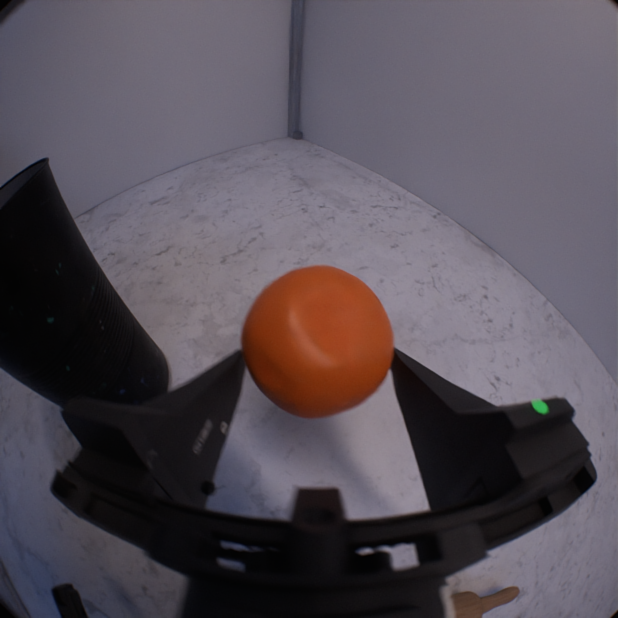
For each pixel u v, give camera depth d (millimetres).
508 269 332
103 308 122
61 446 152
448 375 229
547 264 281
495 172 287
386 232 354
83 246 108
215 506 153
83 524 112
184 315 256
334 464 181
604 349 224
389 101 354
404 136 378
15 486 100
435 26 197
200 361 227
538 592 68
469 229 377
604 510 99
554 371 228
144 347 172
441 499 68
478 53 186
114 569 94
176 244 323
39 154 235
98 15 118
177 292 274
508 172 270
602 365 229
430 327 262
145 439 53
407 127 363
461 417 65
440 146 337
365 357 99
